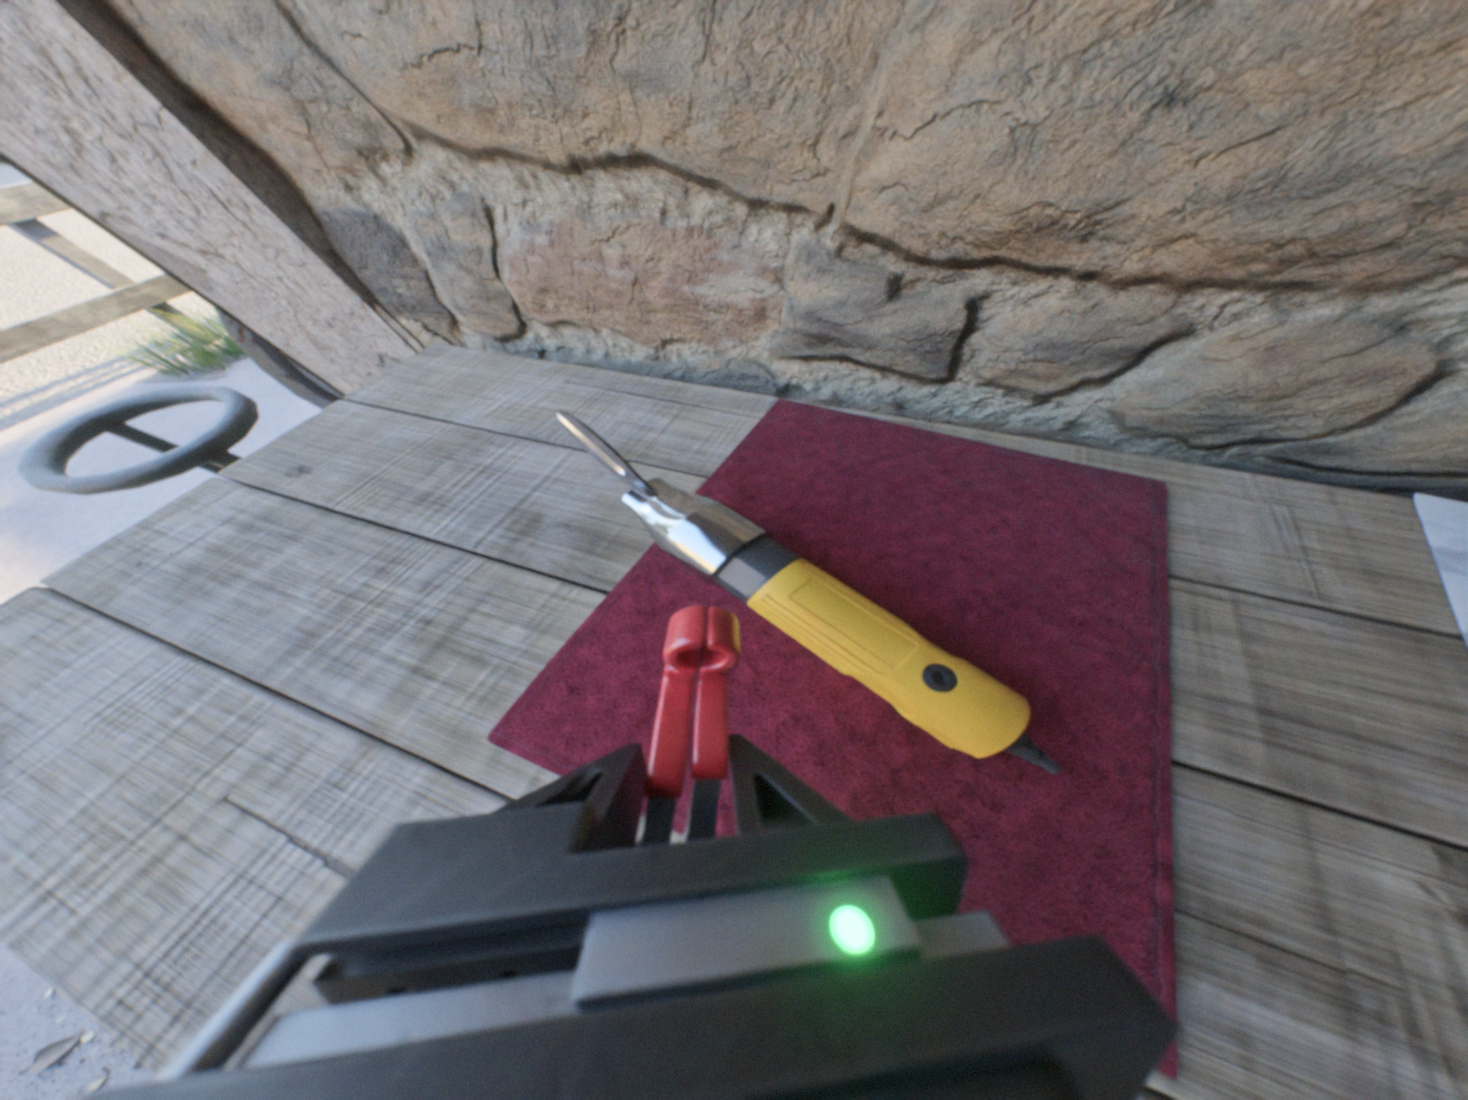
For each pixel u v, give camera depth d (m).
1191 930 0.129
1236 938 0.128
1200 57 0.128
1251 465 0.263
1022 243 0.187
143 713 0.185
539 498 0.254
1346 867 0.137
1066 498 0.230
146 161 0.298
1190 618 0.190
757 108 0.172
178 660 0.200
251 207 0.309
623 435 0.286
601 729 0.169
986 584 0.200
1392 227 0.151
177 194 0.321
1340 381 0.206
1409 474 0.237
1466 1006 0.118
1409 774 0.151
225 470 0.283
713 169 0.200
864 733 0.163
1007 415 0.294
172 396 0.402
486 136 0.217
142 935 0.140
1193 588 0.199
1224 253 0.170
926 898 0.053
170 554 0.240
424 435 0.297
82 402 1.701
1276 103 0.132
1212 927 0.130
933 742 0.160
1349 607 0.189
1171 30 0.126
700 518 0.168
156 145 0.281
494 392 0.325
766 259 0.239
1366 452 0.232
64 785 0.169
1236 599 0.194
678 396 0.311
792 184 0.196
